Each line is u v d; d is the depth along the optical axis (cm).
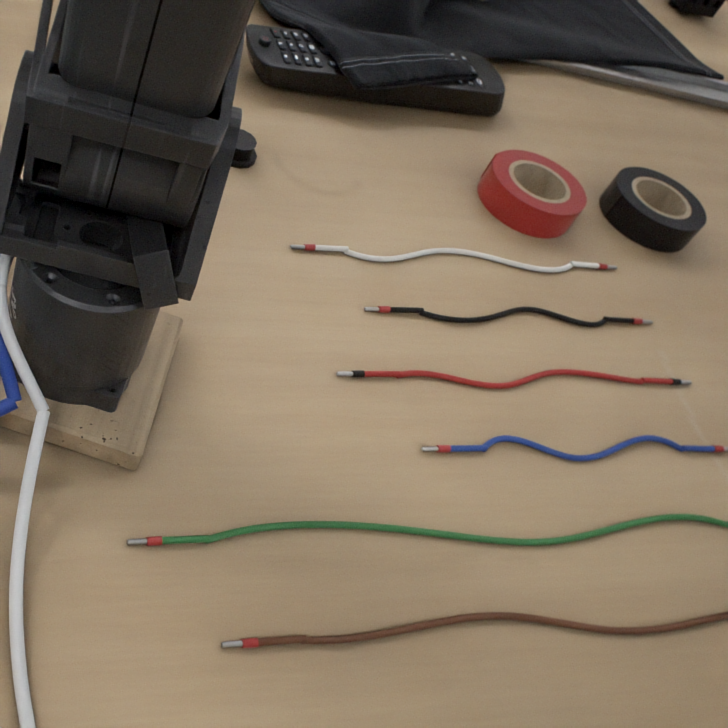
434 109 62.9
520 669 37.4
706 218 59.0
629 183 59.4
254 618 36.1
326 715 34.3
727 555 43.8
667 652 39.6
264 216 51.9
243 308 46.8
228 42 26.8
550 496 43.6
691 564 43.0
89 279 35.0
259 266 49.1
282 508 39.7
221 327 45.6
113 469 39.0
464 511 41.9
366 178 56.5
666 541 43.5
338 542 39.2
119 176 32.1
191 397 42.4
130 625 34.8
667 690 38.4
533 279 53.9
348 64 59.1
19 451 38.5
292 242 51.0
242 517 38.9
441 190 57.5
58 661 33.3
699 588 42.2
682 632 40.4
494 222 56.6
